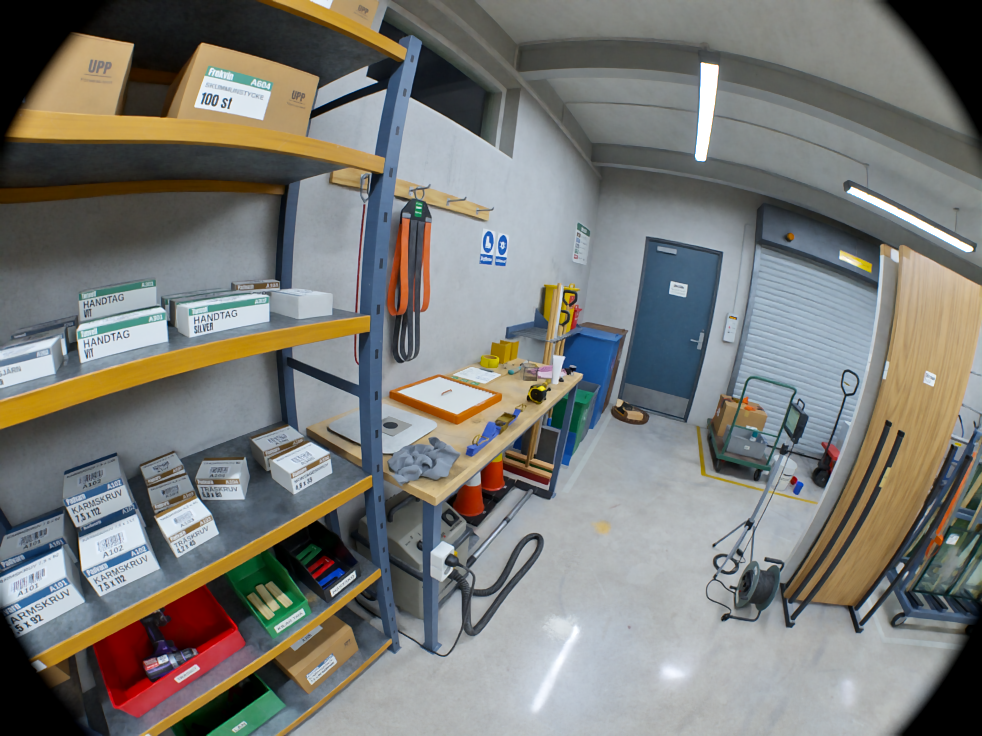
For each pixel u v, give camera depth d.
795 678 0.782
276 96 0.415
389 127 0.608
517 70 1.652
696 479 2.724
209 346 0.423
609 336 3.405
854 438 1.153
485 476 2.349
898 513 0.885
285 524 0.619
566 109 2.431
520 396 1.686
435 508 0.939
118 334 0.315
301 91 0.455
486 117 1.907
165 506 0.490
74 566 0.239
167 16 0.181
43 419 0.307
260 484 0.717
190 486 0.559
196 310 0.436
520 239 2.277
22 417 0.141
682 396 3.999
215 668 0.448
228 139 0.336
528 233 2.364
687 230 3.470
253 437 0.800
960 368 0.617
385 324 1.393
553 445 2.748
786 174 2.231
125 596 0.280
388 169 0.645
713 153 2.534
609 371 3.445
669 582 1.627
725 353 3.570
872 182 1.369
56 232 0.270
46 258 0.264
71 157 0.179
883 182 1.250
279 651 0.600
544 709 0.942
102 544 0.293
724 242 3.290
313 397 1.148
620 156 3.139
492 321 2.212
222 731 0.411
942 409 0.710
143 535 0.369
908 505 0.845
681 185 3.355
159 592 0.334
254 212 0.770
